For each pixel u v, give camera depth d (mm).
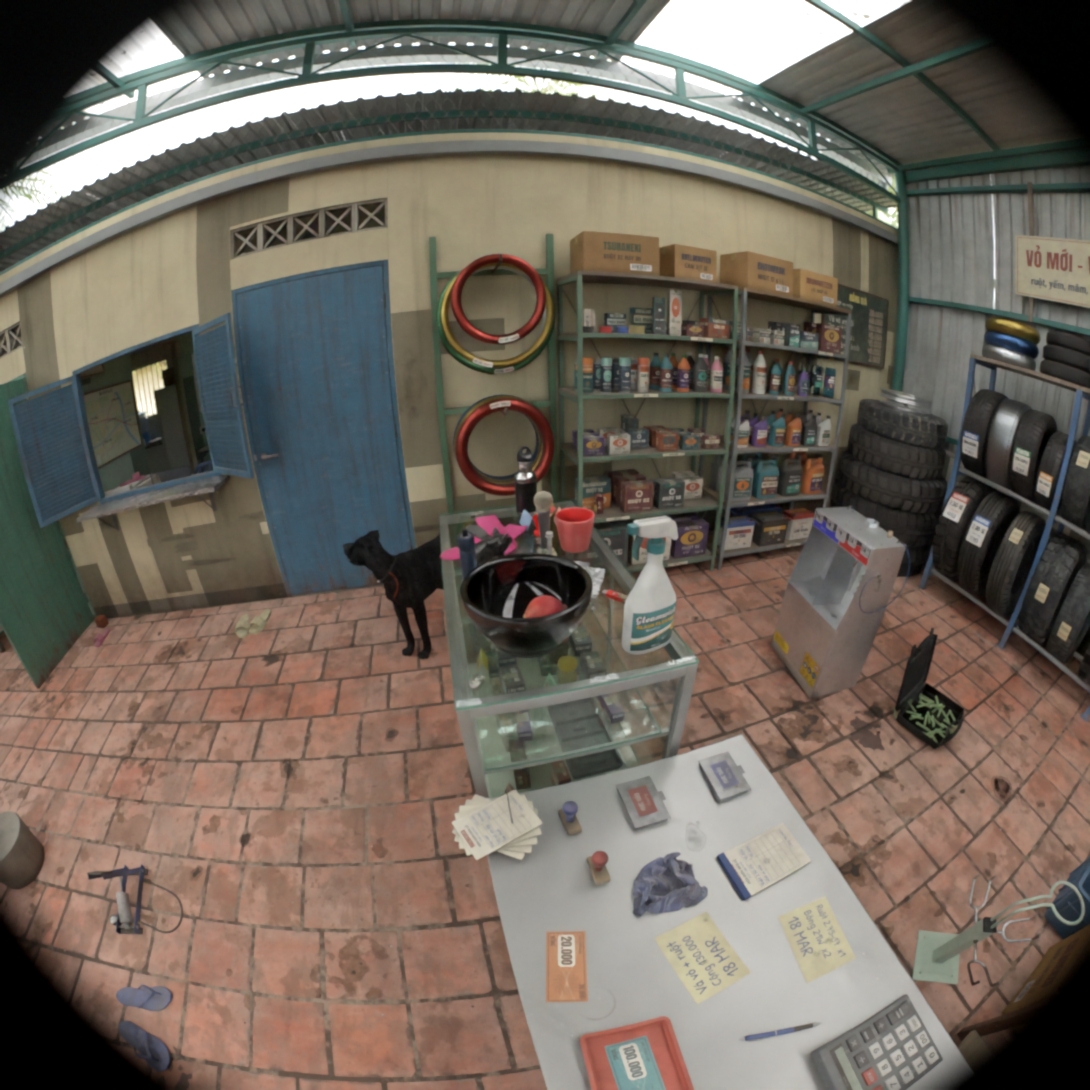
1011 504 2107
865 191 2791
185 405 3789
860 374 3320
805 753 1735
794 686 2124
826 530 1994
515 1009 882
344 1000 829
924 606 2647
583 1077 352
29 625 1683
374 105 1834
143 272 1702
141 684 1975
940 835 1184
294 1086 511
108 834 1075
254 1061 540
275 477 2578
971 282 2332
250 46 1170
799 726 1882
